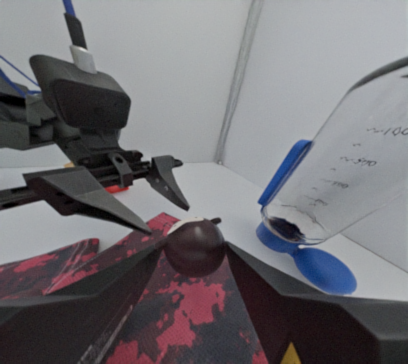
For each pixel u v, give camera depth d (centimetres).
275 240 13.7
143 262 6.4
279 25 24.8
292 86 24.1
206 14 26.6
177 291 10.5
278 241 13.5
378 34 15.0
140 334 7.8
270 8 26.0
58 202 9.1
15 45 21.1
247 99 34.7
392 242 16.0
